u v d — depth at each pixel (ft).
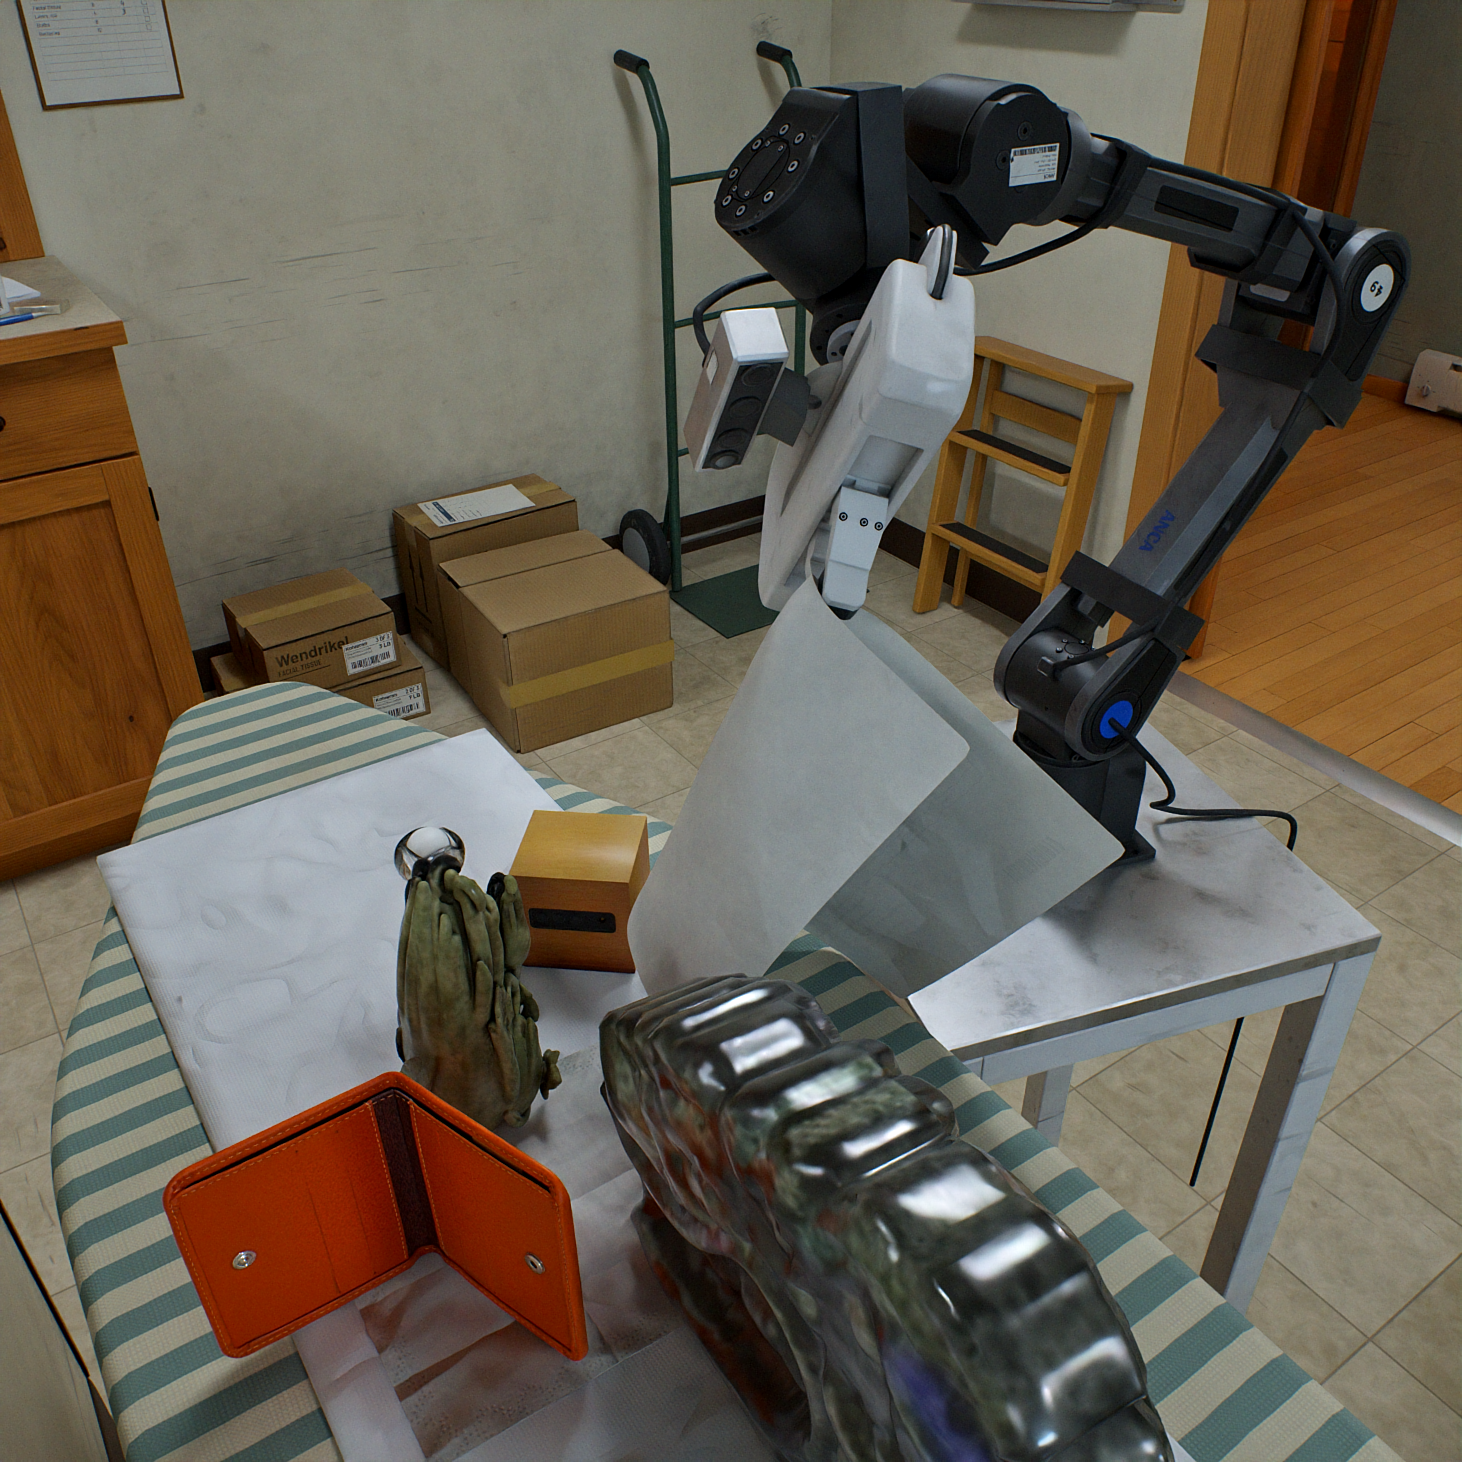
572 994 2.197
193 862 2.513
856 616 1.784
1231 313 2.523
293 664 7.833
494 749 2.854
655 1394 1.593
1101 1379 0.996
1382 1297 4.831
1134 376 7.969
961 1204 1.095
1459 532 10.906
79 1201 1.852
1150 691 2.586
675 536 9.691
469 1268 1.694
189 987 2.216
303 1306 1.652
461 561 8.498
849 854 1.745
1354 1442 1.538
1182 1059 5.877
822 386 1.854
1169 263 7.431
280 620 7.971
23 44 6.590
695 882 1.905
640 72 8.121
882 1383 1.112
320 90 7.510
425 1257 1.758
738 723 1.807
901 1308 1.042
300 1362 1.642
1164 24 7.023
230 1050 2.090
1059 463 8.435
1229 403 2.578
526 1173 1.476
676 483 9.465
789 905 1.785
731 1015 1.440
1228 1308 1.702
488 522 8.641
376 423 8.633
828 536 1.866
